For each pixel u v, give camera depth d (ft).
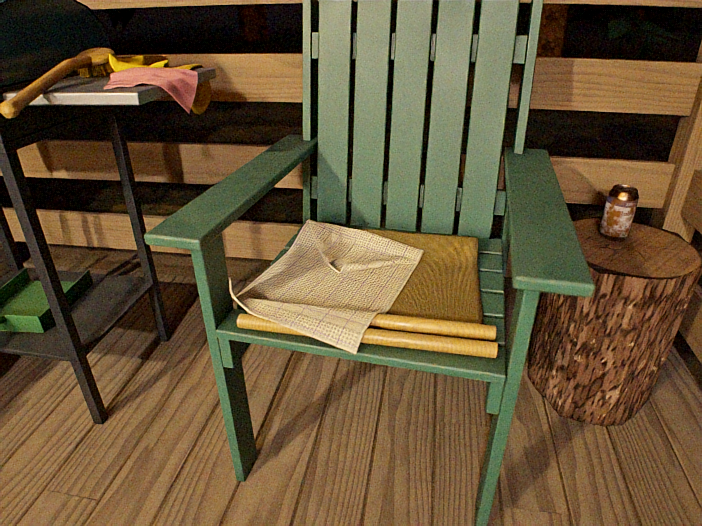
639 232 3.843
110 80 2.954
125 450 3.665
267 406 4.073
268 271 3.297
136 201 4.150
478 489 3.136
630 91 3.976
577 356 3.628
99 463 3.556
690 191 4.120
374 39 3.529
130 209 4.159
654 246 3.613
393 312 2.861
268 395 4.187
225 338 2.747
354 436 3.784
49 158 5.227
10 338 3.771
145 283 4.507
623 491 3.302
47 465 3.532
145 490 3.358
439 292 3.047
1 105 2.354
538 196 2.826
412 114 3.641
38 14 2.900
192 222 2.546
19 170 2.897
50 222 5.649
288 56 4.308
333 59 3.649
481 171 3.654
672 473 3.414
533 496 3.292
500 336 2.660
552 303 3.872
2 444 3.697
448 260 3.382
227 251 5.426
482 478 2.966
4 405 4.073
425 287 3.104
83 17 3.290
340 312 2.702
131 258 6.458
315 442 3.752
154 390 4.242
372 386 4.274
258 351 4.712
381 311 2.844
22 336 3.794
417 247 3.481
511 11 3.248
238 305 2.966
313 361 4.577
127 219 5.443
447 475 3.458
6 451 3.638
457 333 2.614
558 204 2.717
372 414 3.985
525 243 2.293
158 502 3.276
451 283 3.137
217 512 3.214
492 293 3.089
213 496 3.321
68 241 5.741
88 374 3.676
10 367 4.504
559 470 3.487
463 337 2.650
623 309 3.341
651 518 3.114
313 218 4.276
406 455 3.619
